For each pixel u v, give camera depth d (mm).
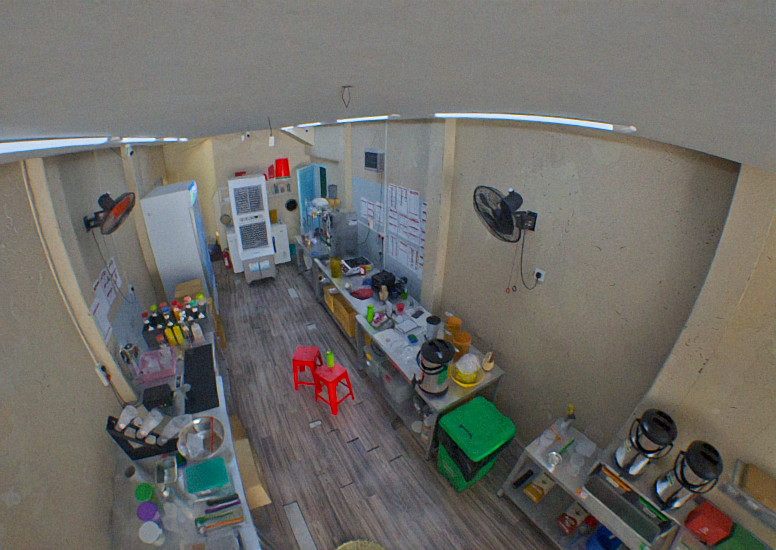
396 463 2479
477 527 1894
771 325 773
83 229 1780
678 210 1168
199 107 806
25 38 98
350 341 3845
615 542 1344
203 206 6457
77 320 1491
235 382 3265
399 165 3441
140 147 3671
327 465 2432
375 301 3507
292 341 4029
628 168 1370
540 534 1757
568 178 1739
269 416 2881
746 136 330
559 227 1892
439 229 2903
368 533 1878
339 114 1981
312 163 6308
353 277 4035
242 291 5202
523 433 2543
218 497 1392
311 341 4049
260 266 5243
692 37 131
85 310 1511
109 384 1740
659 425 1175
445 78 575
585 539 1522
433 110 1507
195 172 6045
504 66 411
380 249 4335
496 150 2205
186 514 1241
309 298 5058
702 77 194
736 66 135
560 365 2087
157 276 3665
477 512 2015
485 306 2729
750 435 834
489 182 2357
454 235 2898
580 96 535
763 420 779
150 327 2522
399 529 1914
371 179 4121
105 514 1017
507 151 2116
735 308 891
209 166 6167
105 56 196
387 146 3567
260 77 509
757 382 832
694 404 1168
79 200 1727
